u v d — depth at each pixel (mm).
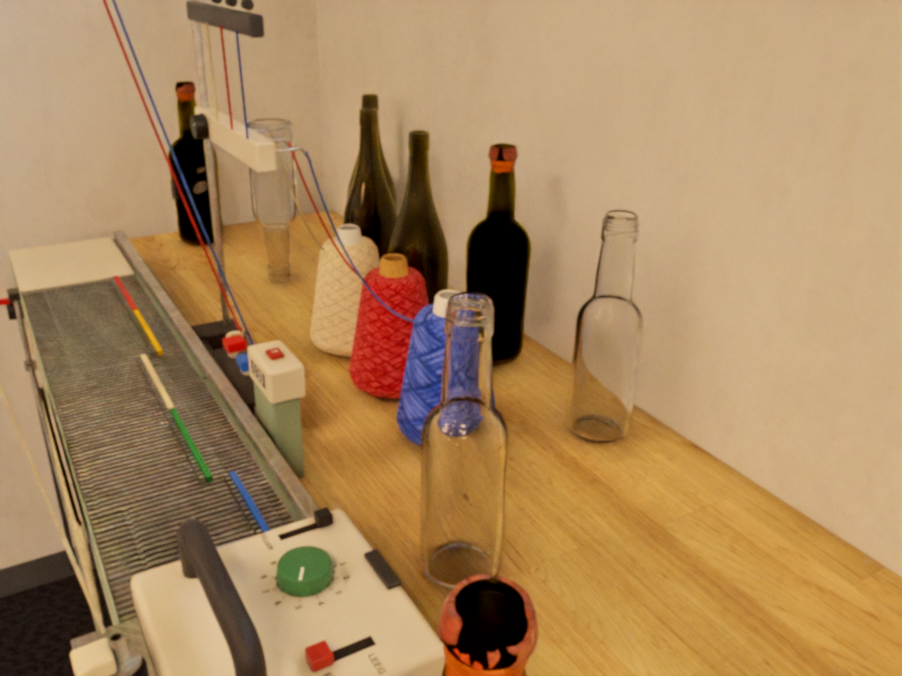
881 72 657
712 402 890
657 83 867
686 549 757
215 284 1327
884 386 709
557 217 1063
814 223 737
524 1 1033
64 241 1522
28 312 1070
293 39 1597
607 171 962
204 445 794
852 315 722
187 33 1495
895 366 697
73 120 1453
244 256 1451
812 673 628
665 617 678
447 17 1195
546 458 889
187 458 774
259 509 705
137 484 734
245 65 1569
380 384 970
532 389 1029
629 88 904
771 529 786
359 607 547
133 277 1191
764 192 777
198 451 770
